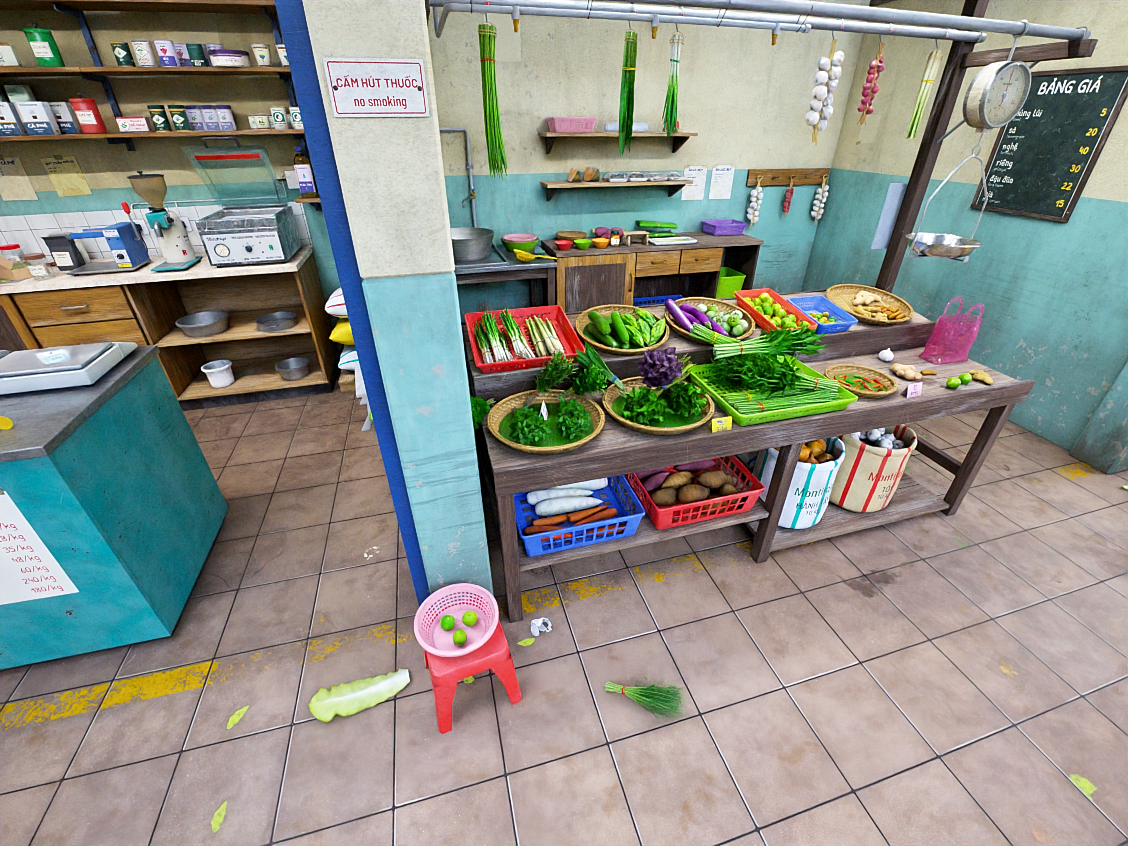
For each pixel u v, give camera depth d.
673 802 1.269
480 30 1.451
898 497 2.227
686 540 2.086
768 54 3.381
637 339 1.878
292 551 2.028
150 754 1.358
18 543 1.335
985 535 2.100
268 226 2.644
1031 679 1.543
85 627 1.532
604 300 3.512
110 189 2.783
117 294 2.581
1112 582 1.873
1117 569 1.928
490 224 3.459
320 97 0.936
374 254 1.009
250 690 1.522
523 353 1.725
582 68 3.127
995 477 2.450
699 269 3.596
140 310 2.688
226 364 3.129
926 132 2.104
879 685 1.537
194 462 1.961
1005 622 1.726
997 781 1.298
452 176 3.241
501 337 1.846
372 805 1.262
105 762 1.338
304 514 2.223
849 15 1.358
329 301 3.025
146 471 1.644
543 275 3.141
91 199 2.781
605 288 3.468
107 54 2.500
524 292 3.778
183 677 1.555
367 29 0.826
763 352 1.712
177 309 3.086
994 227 2.855
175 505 1.785
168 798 1.267
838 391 1.726
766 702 1.493
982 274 2.958
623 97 1.656
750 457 2.343
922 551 2.023
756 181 3.805
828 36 3.425
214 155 2.567
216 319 3.046
